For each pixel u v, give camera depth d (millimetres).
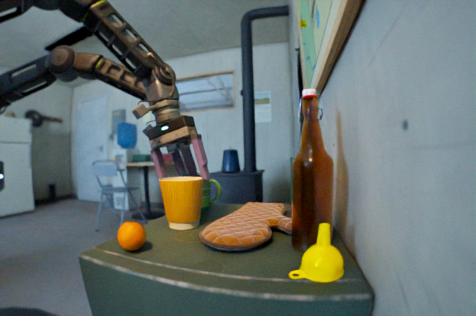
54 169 3284
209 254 320
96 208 2972
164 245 350
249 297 214
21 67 406
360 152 275
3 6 208
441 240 101
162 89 445
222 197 1529
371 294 187
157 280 241
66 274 1072
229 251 332
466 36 71
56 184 3312
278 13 1624
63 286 940
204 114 2966
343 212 366
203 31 2397
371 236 225
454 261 86
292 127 2697
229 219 430
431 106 114
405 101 148
